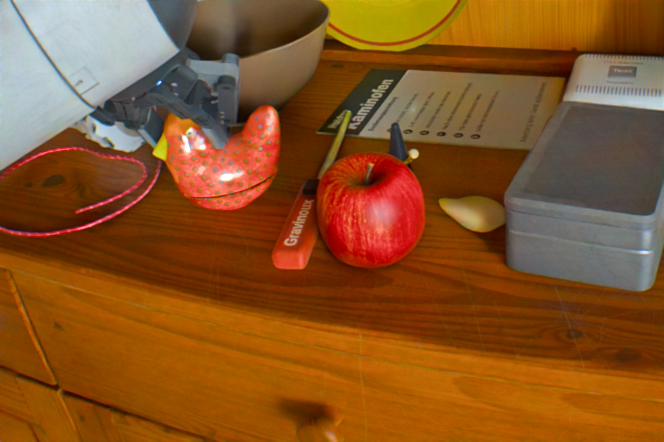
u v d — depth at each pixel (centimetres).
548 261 48.3
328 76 83.1
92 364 59.6
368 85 79.6
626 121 56.3
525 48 86.3
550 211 46.9
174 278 51.1
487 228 53.1
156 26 29.8
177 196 61.5
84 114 31.1
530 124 68.8
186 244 55.0
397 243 49.4
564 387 41.8
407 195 49.8
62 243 55.4
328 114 74.3
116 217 58.8
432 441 49.5
